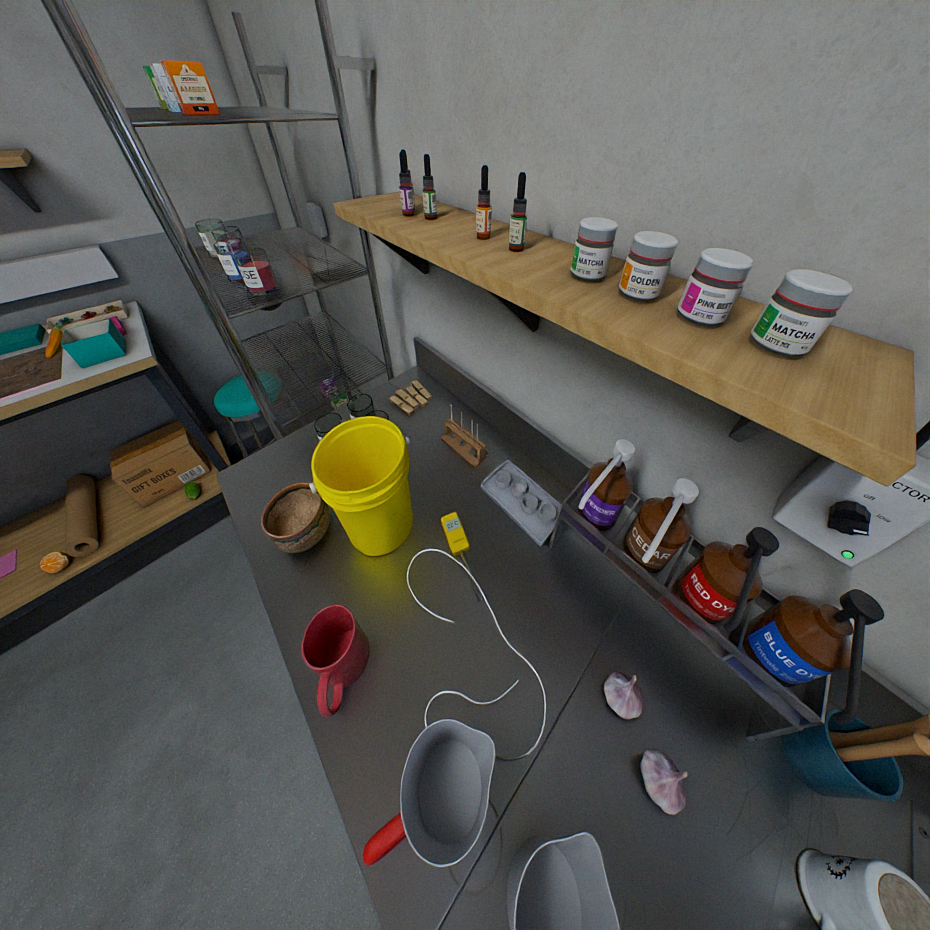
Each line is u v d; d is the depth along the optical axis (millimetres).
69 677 1288
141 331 1239
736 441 463
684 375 298
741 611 333
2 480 1374
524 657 533
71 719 1203
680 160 381
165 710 1223
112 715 1212
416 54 598
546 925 361
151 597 1494
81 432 1483
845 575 431
